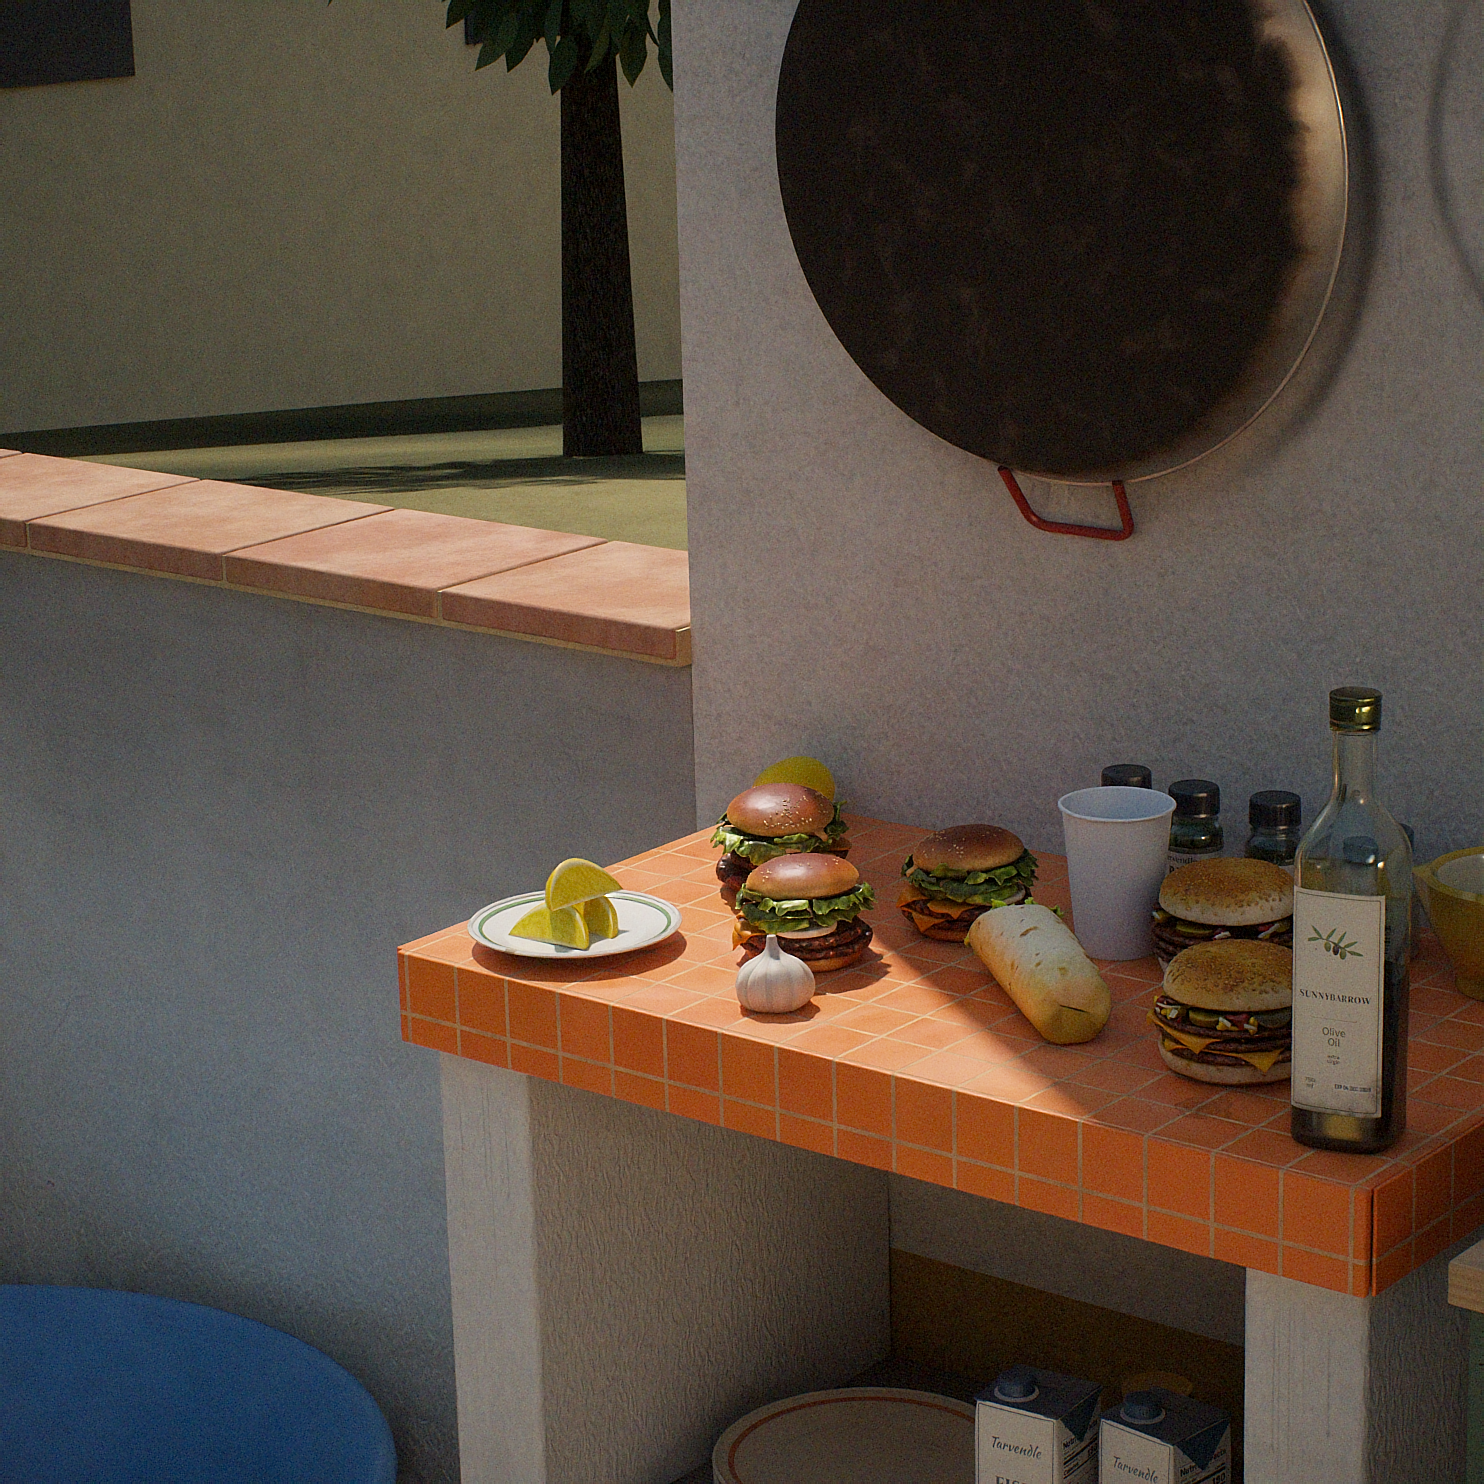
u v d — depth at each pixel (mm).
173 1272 3809
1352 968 2318
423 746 3409
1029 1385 2686
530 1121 2786
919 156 2807
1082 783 2952
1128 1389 2871
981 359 2824
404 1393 3627
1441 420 2680
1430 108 2630
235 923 3627
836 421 3025
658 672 3207
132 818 3689
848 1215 3129
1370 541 2739
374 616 3410
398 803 3446
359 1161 3592
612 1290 2893
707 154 3046
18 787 3790
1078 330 2761
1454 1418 2467
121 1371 3724
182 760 3622
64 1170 3884
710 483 3123
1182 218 2677
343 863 3511
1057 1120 2435
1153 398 2736
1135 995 2652
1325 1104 2349
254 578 3470
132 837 3695
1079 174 2721
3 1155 3944
